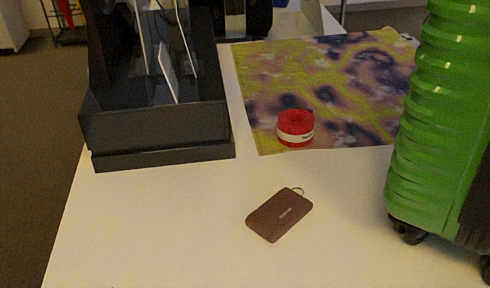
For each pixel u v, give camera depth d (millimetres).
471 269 603
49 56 3605
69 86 3147
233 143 806
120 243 665
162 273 616
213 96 767
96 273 620
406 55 1177
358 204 716
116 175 800
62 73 3329
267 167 804
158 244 661
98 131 761
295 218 672
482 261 585
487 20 382
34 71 3377
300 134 828
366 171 784
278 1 1753
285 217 671
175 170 806
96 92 794
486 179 459
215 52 923
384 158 814
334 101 990
